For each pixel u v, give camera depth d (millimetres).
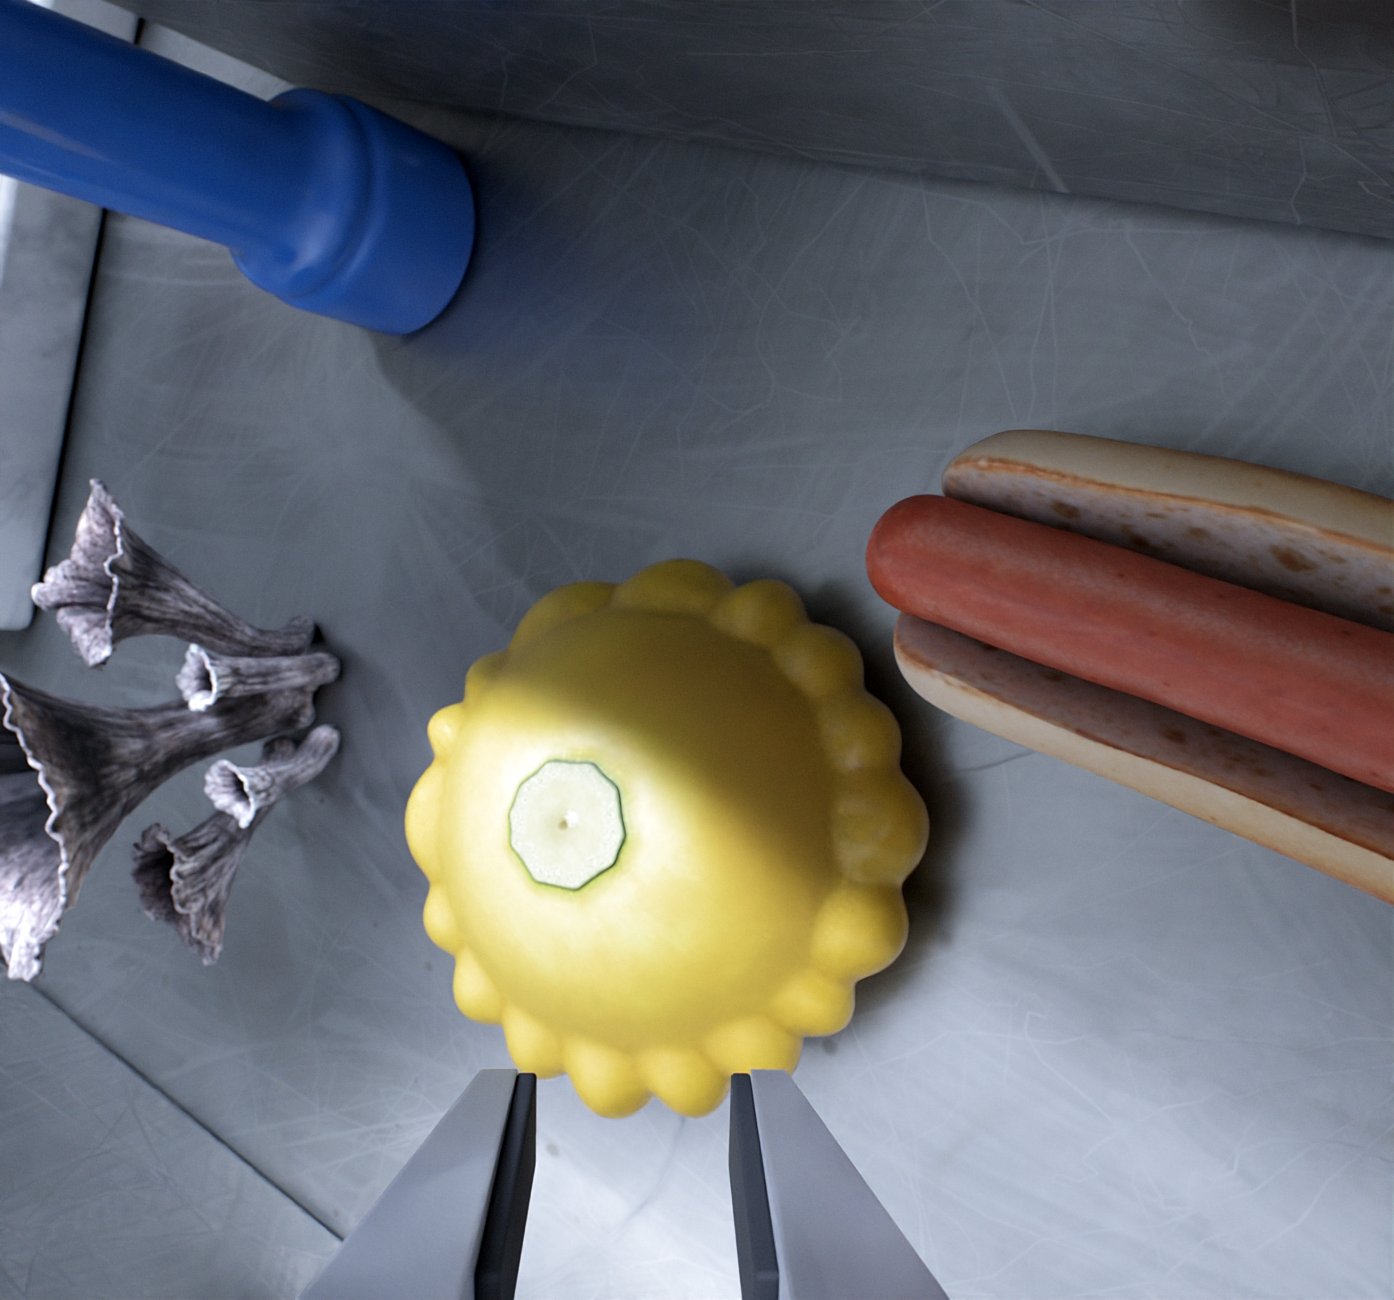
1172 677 172
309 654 322
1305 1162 194
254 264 273
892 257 233
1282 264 197
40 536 384
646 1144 263
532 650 232
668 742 206
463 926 232
